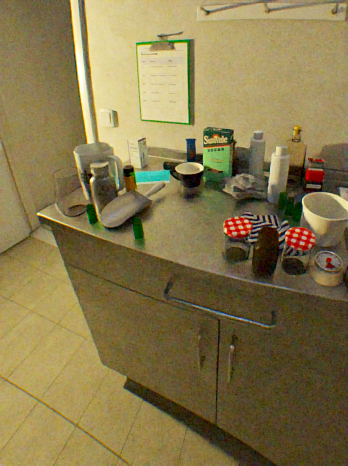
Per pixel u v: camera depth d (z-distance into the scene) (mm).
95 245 544
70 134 2139
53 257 1461
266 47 723
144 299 559
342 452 515
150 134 962
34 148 1788
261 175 770
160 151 951
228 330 499
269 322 448
